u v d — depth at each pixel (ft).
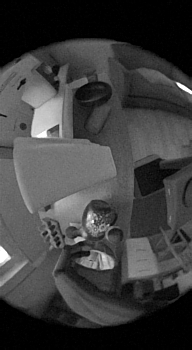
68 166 0.414
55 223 1.130
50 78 0.237
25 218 1.354
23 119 0.266
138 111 2.071
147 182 1.984
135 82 0.782
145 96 1.152
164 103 1.013
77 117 0.747
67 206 1.024
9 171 1.060
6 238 0.823
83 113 0.714
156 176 1.849
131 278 1.077
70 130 0.693
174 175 0.628
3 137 0.189
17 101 0.165
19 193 1.303
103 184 0.816
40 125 0.617
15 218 1.094
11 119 0.190
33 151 0.285
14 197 1.165
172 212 0.648
